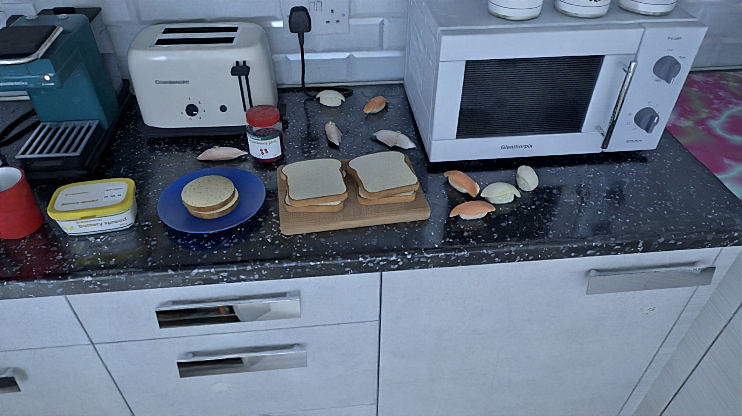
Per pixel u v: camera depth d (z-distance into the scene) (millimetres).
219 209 837
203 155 978
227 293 831
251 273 779
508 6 836
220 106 994
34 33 843
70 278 751
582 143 965
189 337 894
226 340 909
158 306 834
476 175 950
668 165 978
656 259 888
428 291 880
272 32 1138
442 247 802
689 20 861
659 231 833
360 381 1039
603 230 834
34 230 822
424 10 918
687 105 1158
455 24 835
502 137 938
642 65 872
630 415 1262
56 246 801
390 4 1125
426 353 999
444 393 1103
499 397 1139
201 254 788
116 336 872
